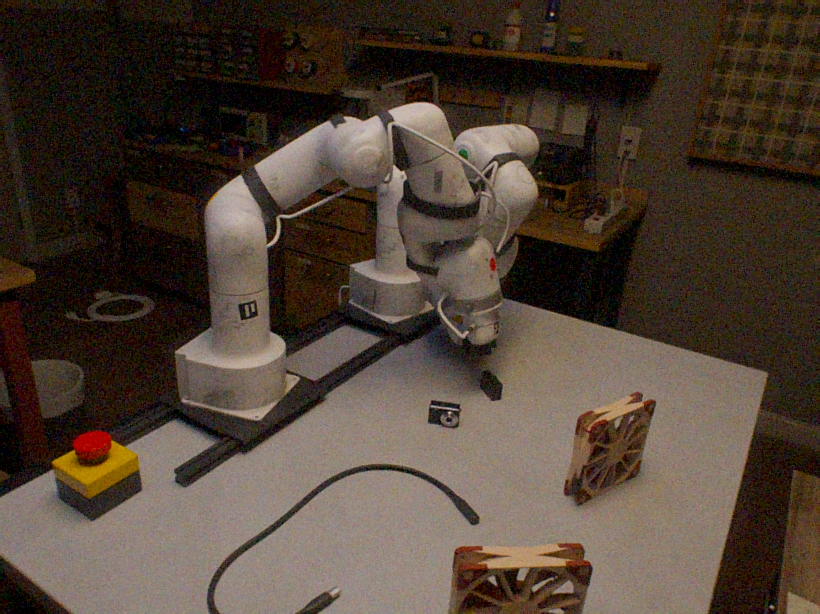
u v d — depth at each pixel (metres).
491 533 0.764
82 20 3.604
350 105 3.066
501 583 0.584
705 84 2.192
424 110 0.850
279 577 0.687
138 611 0.639
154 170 3.049
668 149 2.384
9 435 1.854
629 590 0.698
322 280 2.698
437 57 2.753
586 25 2.398
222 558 0.707
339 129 0.880
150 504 0.776
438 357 1.156
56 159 3.685
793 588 0.856
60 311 3.153
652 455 0.924
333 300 2.701
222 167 2.800
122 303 3.276
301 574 0.693
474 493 0.828
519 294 2.907
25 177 3.565
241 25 3.262
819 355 2.335
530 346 1.217
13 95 3.401
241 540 0.732
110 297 3.334
